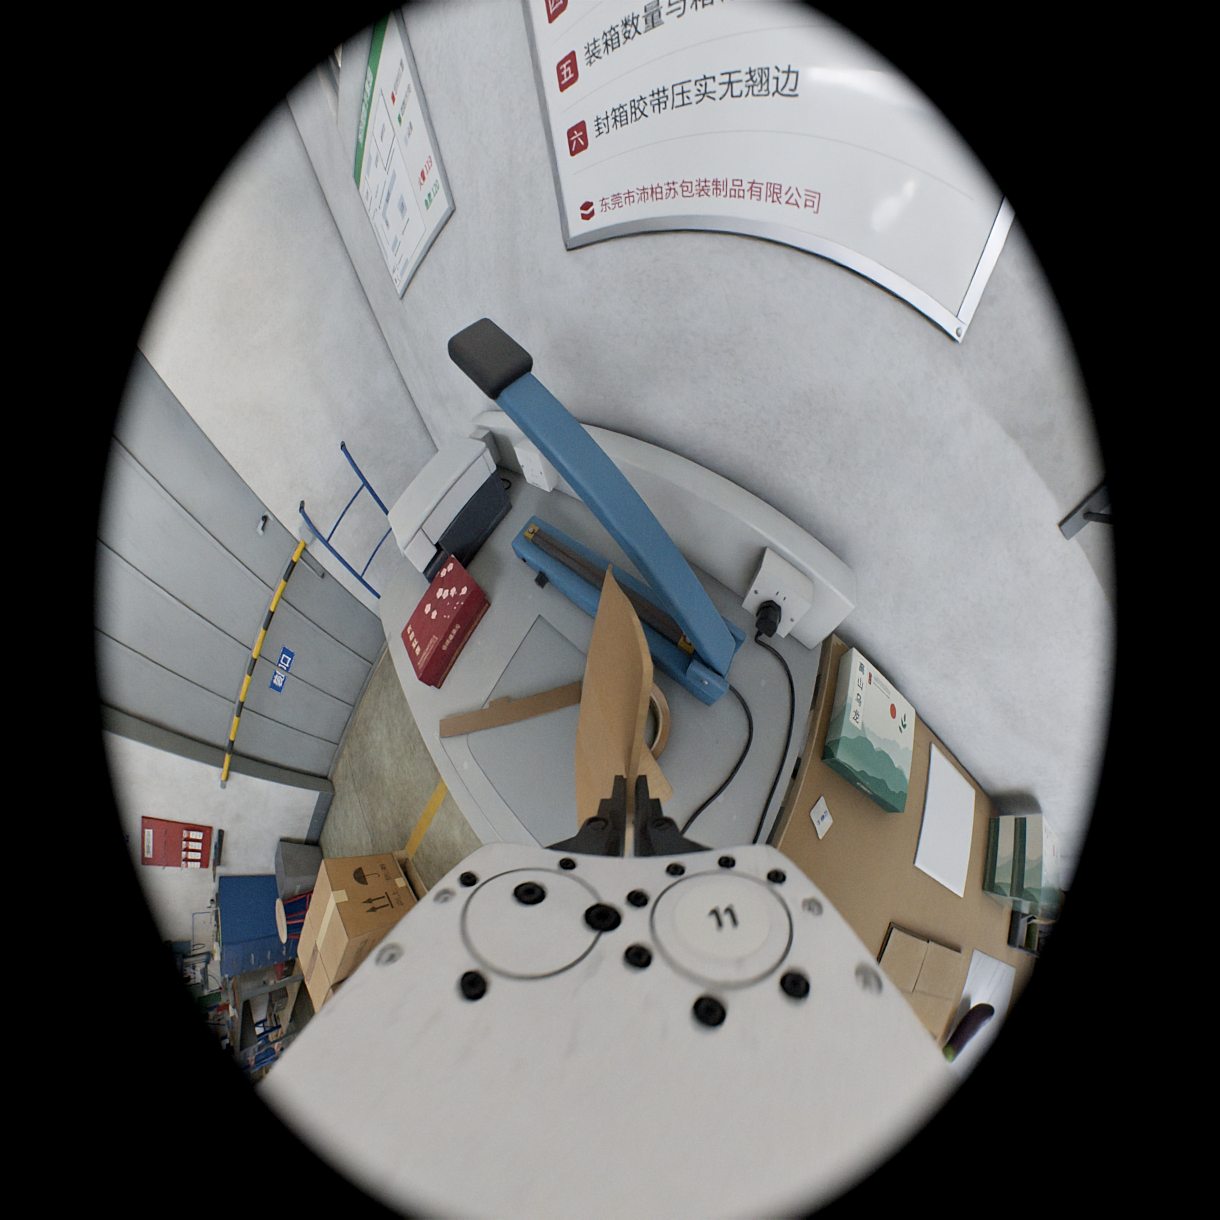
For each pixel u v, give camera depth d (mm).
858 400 127
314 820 773
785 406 205
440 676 394
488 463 448
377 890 512
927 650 163
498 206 146
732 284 145
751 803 263
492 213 157
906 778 155
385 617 509
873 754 198
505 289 283
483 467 442
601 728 188
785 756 271
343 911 288
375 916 404
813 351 136
